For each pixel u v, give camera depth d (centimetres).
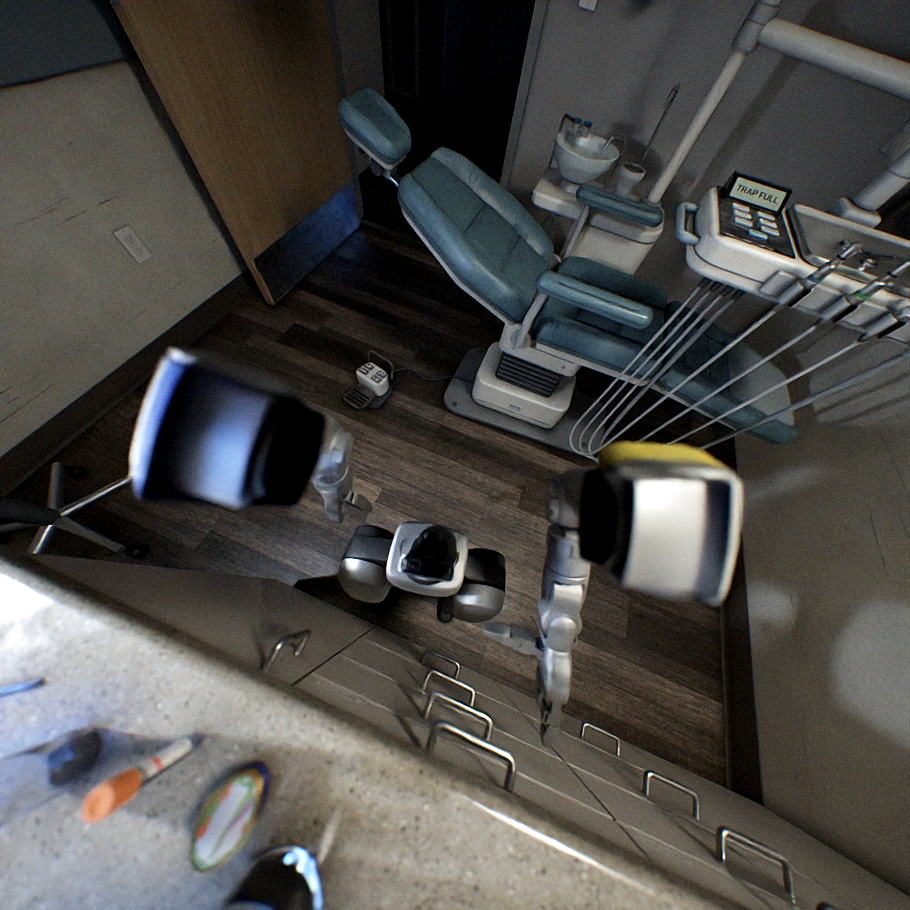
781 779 87.9
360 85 196.6
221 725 24.2
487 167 282.7
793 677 94.4
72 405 118.5
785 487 119.7
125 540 108.6
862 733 77.0
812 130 114.7
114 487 107.1
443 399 154.8
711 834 45.5
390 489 129.6
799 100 110.6
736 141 123.4
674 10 105.3
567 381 143.9
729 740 103.5
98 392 124.5
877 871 67.3
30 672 24.2
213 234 142.4
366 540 51.0
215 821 20.6
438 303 187.7
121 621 26.7
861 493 96.2
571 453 149.7
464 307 189.0
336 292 180.6
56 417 115.5
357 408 145.9
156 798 22.1
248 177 130.0
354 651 56.8
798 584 102.8
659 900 23.0
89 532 99.2
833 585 93.9
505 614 113.3
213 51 103.8
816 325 57.6
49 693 23.8
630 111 127.3
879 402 101.1
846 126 111.4
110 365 125.1
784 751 89.6
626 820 37.0
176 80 97.8
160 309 134.0
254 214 138.5
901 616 78.5
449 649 106.0
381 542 50.5
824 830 76.7
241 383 14.3
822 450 112.1
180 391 13.4
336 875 21.5
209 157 114.1
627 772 58.6
